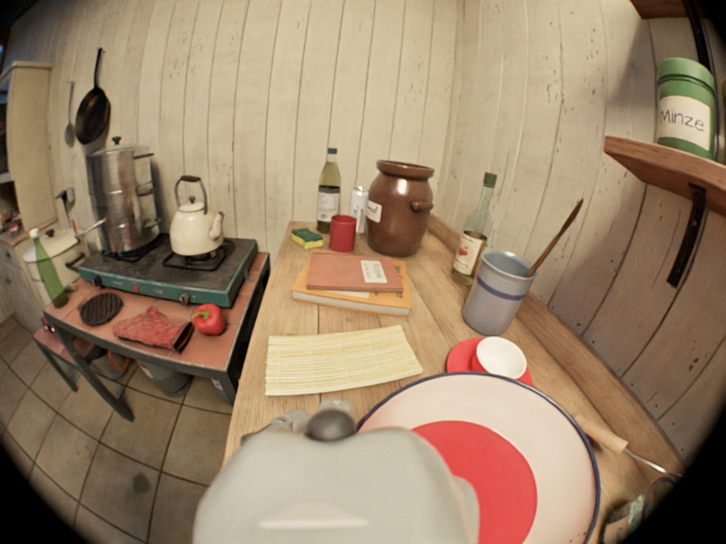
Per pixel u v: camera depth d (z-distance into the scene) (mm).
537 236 444
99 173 438
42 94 376
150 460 436
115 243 527
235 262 704
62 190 613
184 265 604
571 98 314
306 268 547
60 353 380
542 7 298
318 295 459
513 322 439
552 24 293
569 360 284
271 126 778
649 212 177
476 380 215
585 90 273
